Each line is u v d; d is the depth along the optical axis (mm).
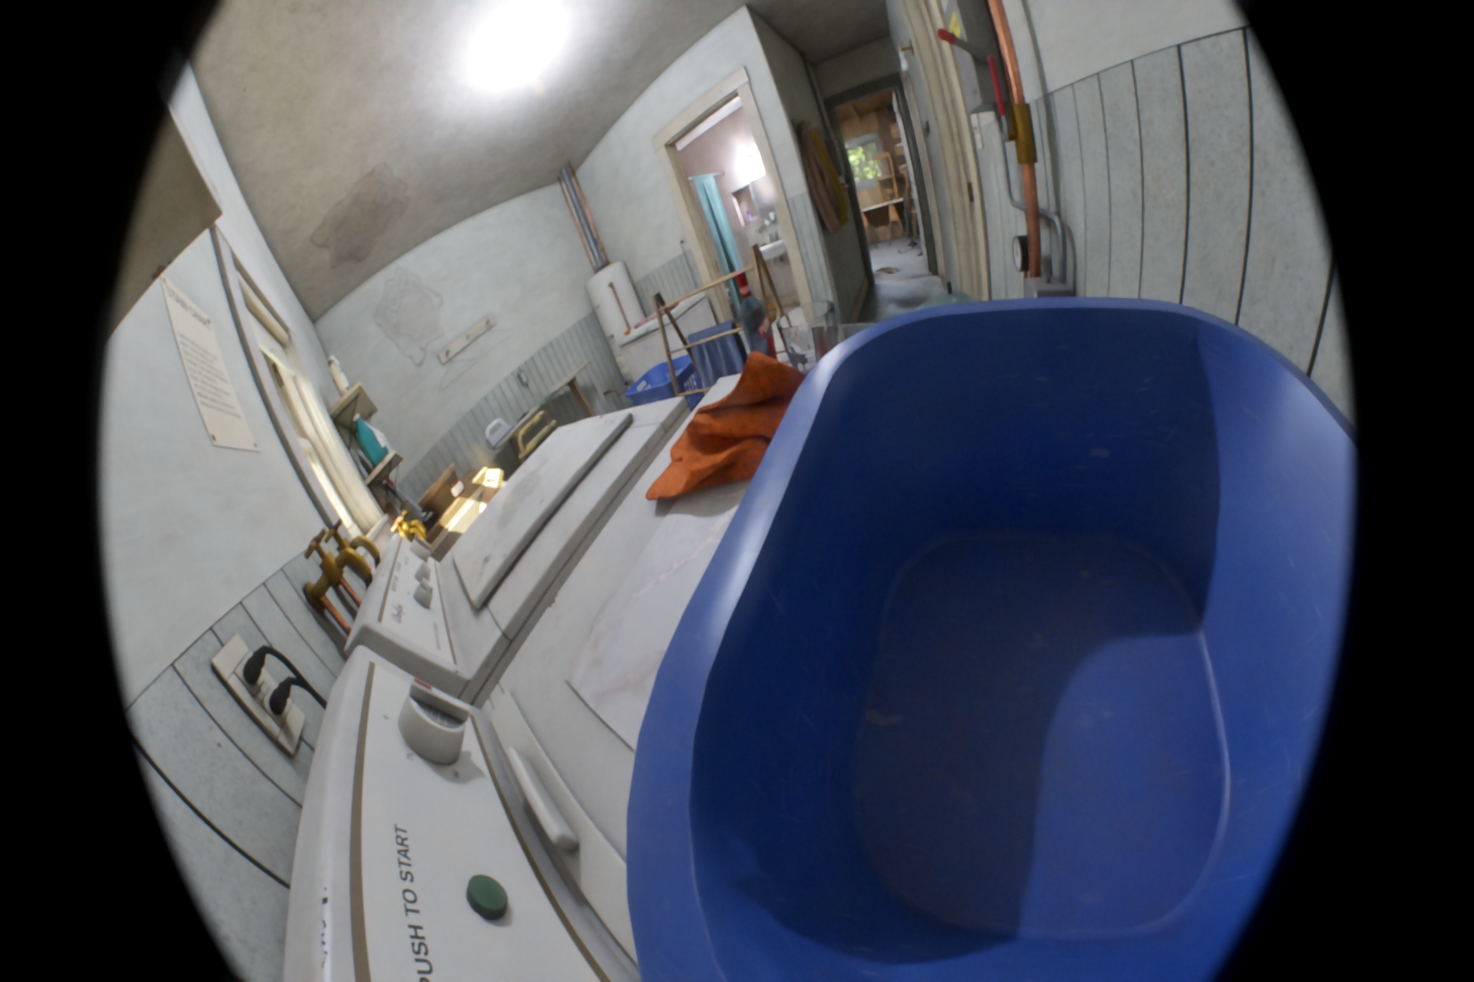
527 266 2633
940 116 1183
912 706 144
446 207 1651
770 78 1673
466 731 211
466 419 2260
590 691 241
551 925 94
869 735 145
